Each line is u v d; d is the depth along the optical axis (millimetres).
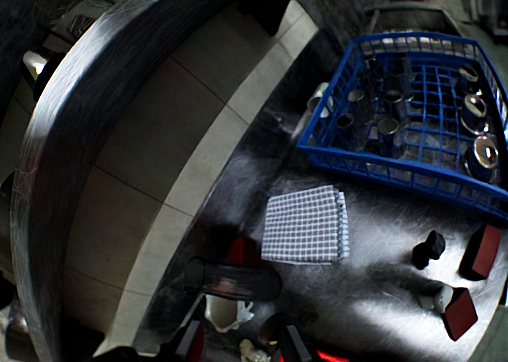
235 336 348
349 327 222
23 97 110
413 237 228
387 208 287
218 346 355
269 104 495
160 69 329
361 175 335
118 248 351
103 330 315
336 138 453
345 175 383
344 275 284
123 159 331
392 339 158
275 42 482
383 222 281
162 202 404
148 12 87
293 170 507
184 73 363
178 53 340
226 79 428
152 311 404
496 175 110
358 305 236
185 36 299
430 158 255
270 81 507
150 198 385
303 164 492
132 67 166
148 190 379
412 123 310
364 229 301
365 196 330
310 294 306
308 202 342
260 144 509
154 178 382
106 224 327
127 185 346
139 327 387
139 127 337
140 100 323
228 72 426
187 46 346
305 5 484
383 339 169
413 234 231
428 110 285
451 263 152
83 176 234
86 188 287
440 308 89
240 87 457
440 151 235
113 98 178
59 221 156
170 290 432
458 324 61
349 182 371
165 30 163
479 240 105
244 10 386
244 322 358
